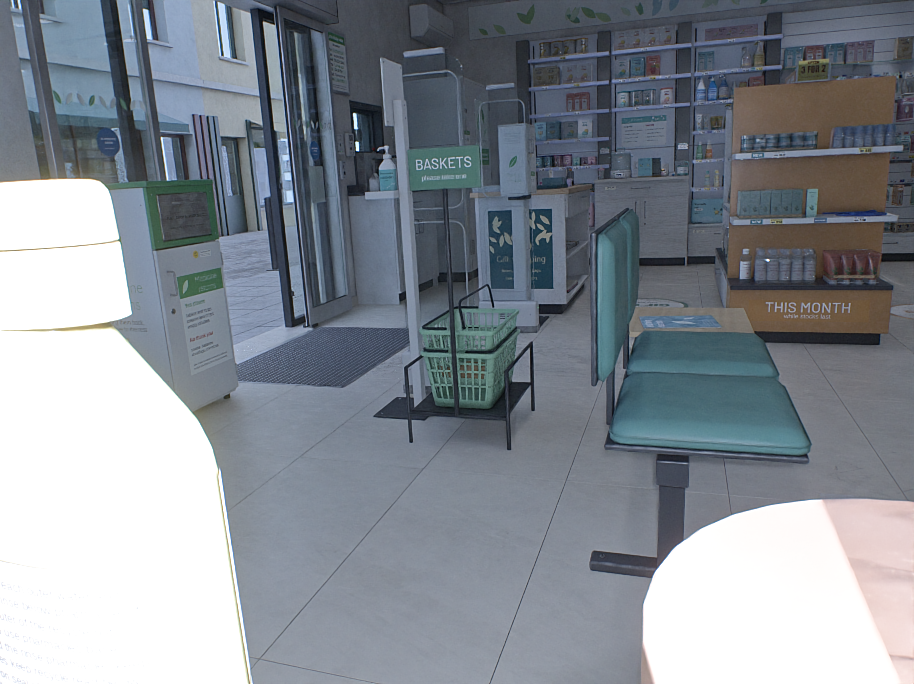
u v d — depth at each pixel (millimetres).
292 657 1438
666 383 1702
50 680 142
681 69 6762
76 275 130
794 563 110
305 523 2016
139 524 132
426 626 1518
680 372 1882
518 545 1833
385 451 2527
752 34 6380
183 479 138
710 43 6492
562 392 3096
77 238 129
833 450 2314
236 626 156
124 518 131
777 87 3651
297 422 2890
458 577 1700
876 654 89
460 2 7397
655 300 5131
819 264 3794
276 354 4081
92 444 130
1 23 2631
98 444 131
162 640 138
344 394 3243
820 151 3456
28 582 136
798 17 6417
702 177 7037
